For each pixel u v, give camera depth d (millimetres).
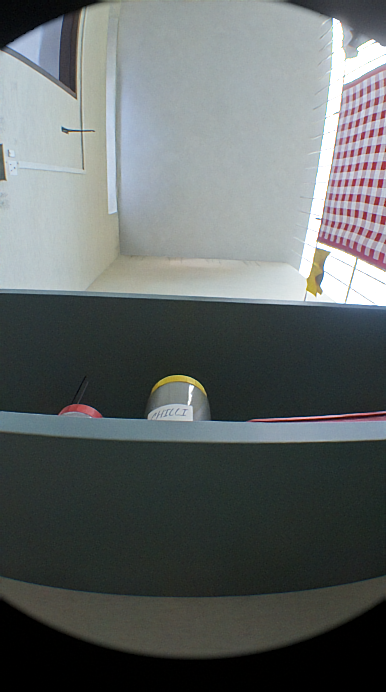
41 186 1171
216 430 280
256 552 365
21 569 396
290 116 2317
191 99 2254
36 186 1129
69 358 654
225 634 395
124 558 366
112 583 407
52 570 390
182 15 1952
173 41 2050
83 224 1736
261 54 2101
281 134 2381
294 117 2320
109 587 415
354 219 1115
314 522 336
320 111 2296
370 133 970
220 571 389
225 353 658
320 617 412
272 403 725
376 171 948
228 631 400
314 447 274
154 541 345
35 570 394
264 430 283
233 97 2251
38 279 1213
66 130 1348
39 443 265
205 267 2523
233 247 2802
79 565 378
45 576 403
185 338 639
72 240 1576
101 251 2162
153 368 671
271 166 2496
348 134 1119
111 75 2105
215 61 2126
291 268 2671
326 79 2179
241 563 379
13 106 884
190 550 357
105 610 420
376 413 338
